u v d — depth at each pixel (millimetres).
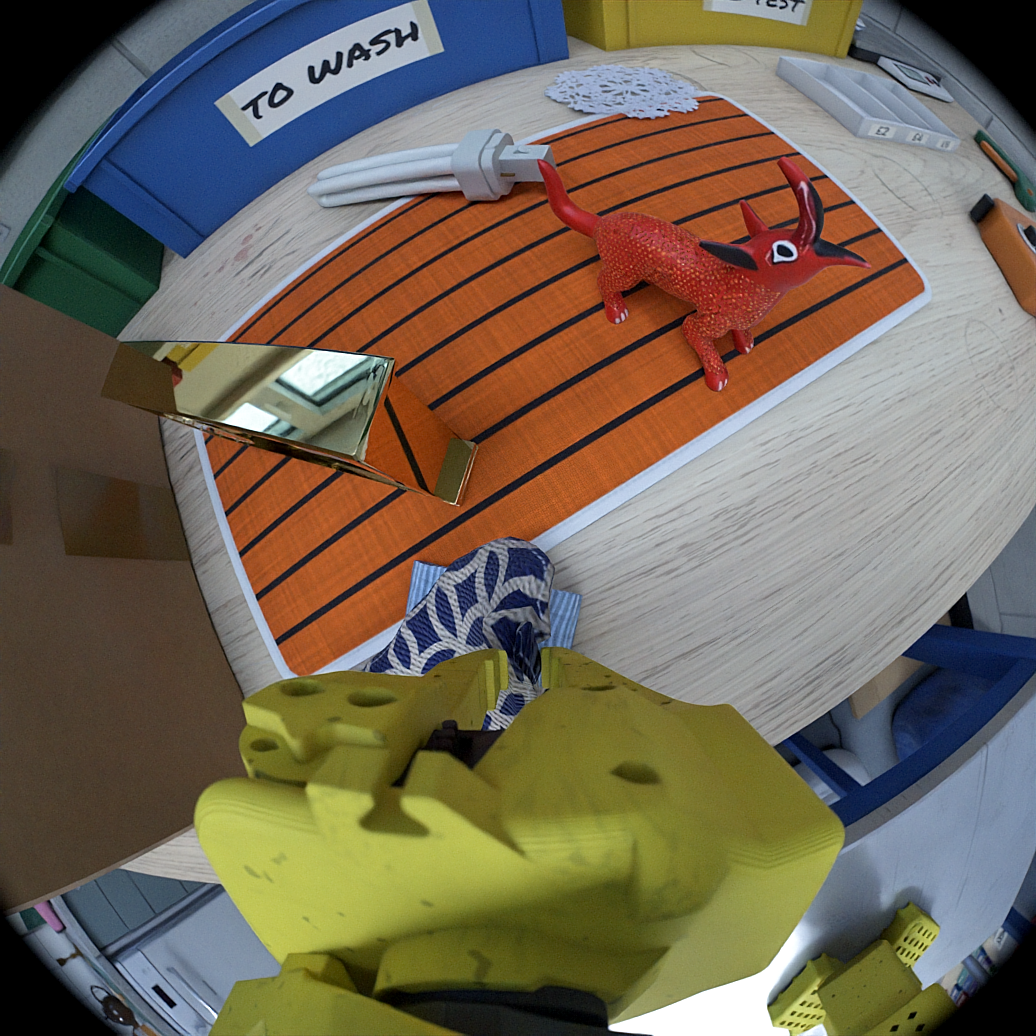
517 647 116
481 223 186
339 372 95
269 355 99
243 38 85
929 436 149
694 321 136
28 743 60
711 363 152
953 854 95
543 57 190
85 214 134
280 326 199
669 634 163
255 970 666
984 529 139
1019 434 134
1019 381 134
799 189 66
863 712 854
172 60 117
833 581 154
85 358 152
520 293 180
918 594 145
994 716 113
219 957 599
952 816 100
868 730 864
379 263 193
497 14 141
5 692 59
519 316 179
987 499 139
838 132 163
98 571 131
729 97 177
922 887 96
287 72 132
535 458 173
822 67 148
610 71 190
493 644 120
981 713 125
